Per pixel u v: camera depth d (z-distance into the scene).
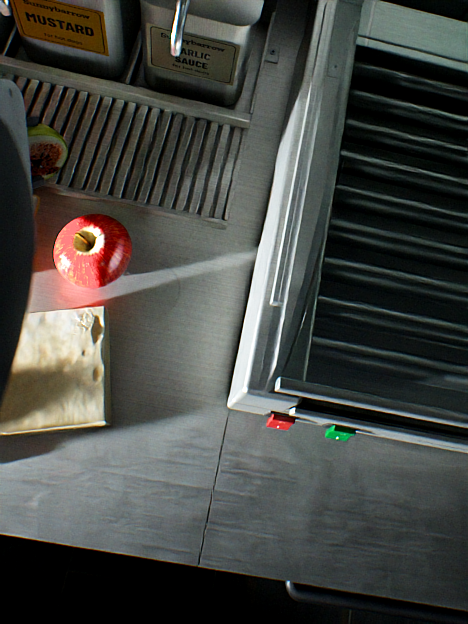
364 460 0.700
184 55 0.743
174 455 0.668
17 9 0.715
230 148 0.807
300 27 0.922
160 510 0.645
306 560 0.651
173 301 0.731
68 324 0.659
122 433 0.667
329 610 1.446
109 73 0.807
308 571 0.647
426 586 0.661
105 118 0.793
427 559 0.671
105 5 0.691
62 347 0.650
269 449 0.687
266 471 0.677
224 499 0.659
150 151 0.797
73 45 0.761
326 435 0.664
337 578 0.649
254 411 0.666
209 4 0.675
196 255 0.758
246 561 0.641
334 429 0.640
